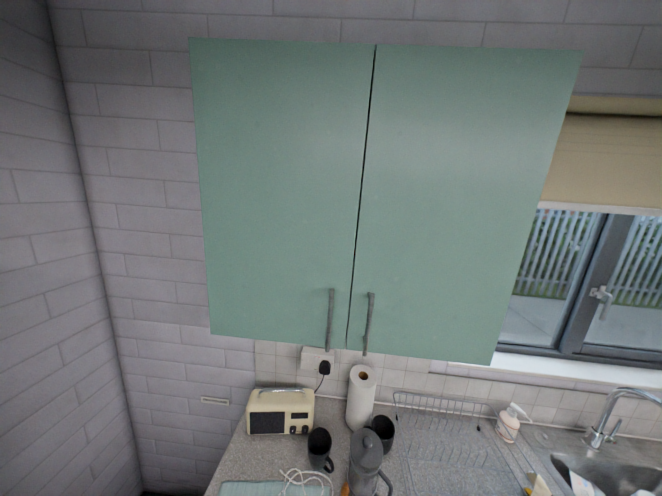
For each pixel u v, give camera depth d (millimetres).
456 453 792
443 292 489
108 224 866
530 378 887
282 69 408
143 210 840
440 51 384
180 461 1163
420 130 415
